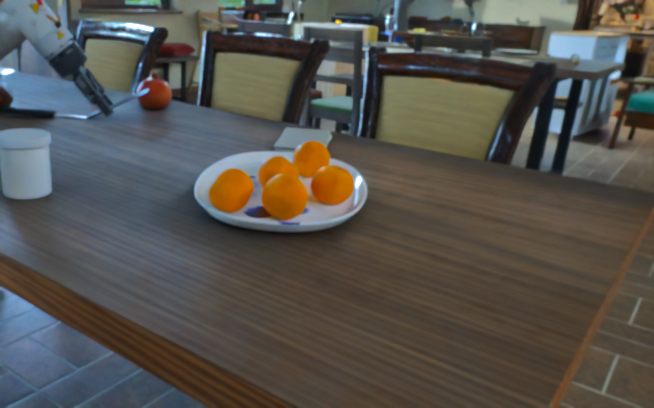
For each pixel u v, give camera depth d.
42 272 0.612
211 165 0.947
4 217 0.753
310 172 0.935
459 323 0.549
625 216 0.860
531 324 0.553
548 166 4.227
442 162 1.113
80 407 1.572
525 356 0.501
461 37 2.949
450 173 1.042
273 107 1.852
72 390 1.638
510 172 1.066
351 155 1.135
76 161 1.014
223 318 0.539
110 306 0.551
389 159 1.118
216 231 0.739
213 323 0.530
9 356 1.776
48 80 1.899
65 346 1.838
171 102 1.608
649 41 10.045
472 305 0.583
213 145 1.164
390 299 0.588
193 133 1.258
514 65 1.356
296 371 0.467
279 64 1.836
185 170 0.990
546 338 0.530
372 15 7.787
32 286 0.623
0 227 0.721
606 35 4.901
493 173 1.054
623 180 3.955
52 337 1.883
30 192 0.819
